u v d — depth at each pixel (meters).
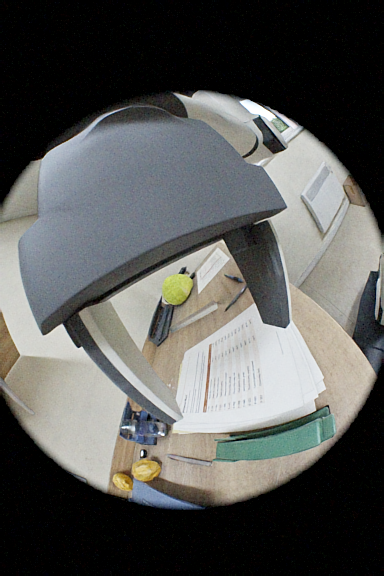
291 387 0.116
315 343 0.123
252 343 0.223
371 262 0.298
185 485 0.087
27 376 0.197
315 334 0.129
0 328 0.107
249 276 0.075
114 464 0.174
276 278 0.058
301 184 0.595
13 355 0.165
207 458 0.124
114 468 0.159
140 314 0.888
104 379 0.442
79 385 0.349
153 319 0.700
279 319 0.067
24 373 0.192
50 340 0.368
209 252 0.963
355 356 0.058
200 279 0.741
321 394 0.077
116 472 0.148
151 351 0.690
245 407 0.153
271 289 0.064
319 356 0.108
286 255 0.924
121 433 0.211
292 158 0.478
